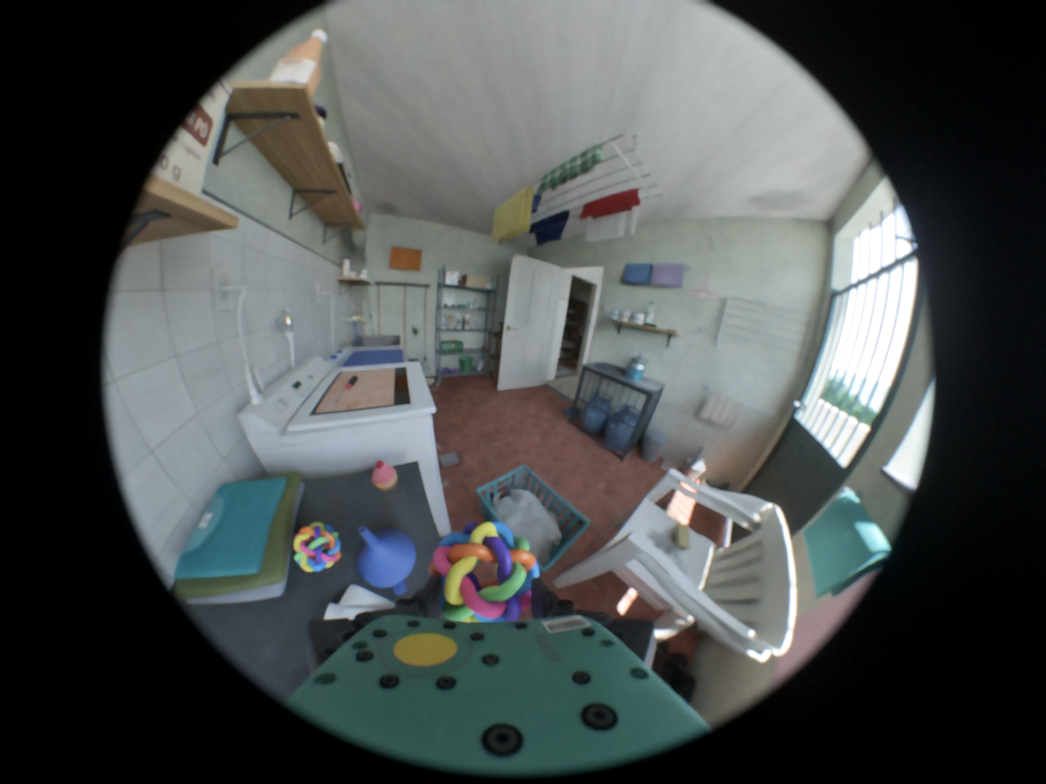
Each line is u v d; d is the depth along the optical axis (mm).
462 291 2934
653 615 400
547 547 747
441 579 84
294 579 102
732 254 950
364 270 1503
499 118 633
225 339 209
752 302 900
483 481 1293
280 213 328
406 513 311
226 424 194
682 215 1176
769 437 806
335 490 297
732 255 953
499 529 129
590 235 1292
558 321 3300
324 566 135
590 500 1187
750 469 901
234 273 208
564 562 751
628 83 291
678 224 1270
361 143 646
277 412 319
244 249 222
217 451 148
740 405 999
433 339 2931
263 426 262
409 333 2676
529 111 572
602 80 314
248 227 209
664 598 291
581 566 521
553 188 904
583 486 1320
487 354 3554
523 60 270
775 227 589
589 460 1623
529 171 1155
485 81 382
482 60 267
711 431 1244
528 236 2699
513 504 955
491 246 2914
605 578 641
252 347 321
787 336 697
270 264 360
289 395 397
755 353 927
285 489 207
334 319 1127
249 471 235
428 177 1221
